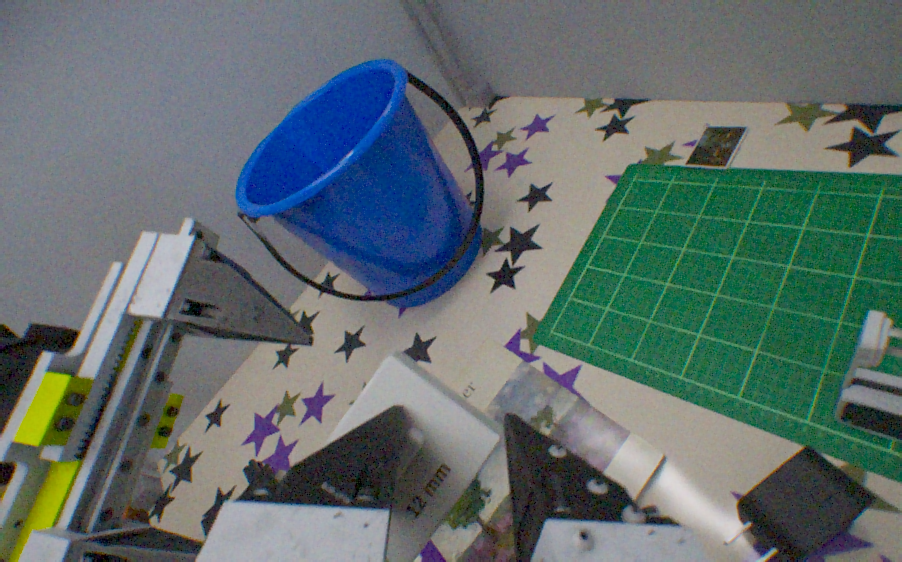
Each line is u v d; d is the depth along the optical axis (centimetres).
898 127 45.9
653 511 12.8
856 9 42.8
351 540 10.6
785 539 26.4
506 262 62.9
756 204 48.7
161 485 72.9
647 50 60.5
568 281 55.4
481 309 60.2
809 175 47.5
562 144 71.4
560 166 68.7
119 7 55.7
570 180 65.8
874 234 41.1
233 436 71.2
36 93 53.4
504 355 52.7
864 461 32.9
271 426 68.1
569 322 52.0
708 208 51.4
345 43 75.2
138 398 20.2
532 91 82.5
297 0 68.4
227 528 10.5
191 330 22.0
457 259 60.4
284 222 52.6
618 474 39.6
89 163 58.6
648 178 58.3
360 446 14.5
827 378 36.8
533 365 51.4
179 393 76.0
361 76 60.4
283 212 50.2
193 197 67.8
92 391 18.9
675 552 11.4
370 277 60.8
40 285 59.4
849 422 34.1
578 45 67.2
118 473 19.1
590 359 48.1
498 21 73.4
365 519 11.1
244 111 68.6
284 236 79.1
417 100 87.9
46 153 55.6
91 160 58.6
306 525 10.8
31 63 52.3
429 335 62.3
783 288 42.4
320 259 85.3
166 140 63.3
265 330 20.4
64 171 57.3
